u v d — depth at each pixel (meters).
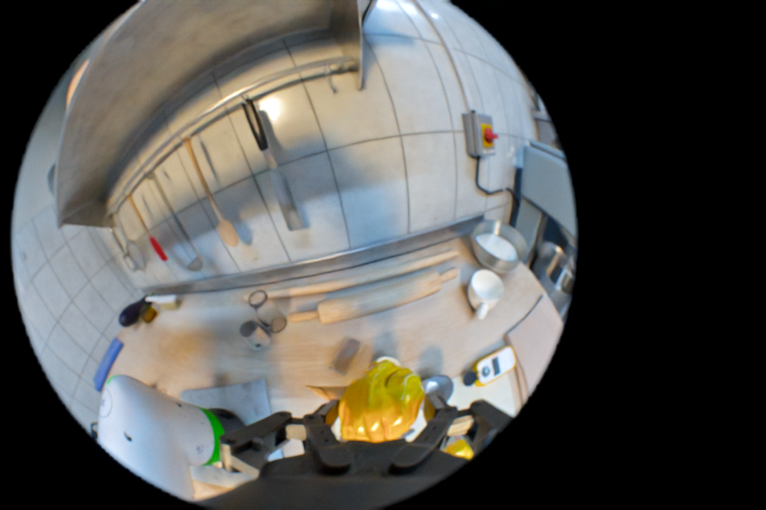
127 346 0.424
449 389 0.106
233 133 0.350
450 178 0.334
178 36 0.085
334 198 0.420
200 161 0.391
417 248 0.443
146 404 0.075
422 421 0.100
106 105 0.112
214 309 0.533
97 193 0.412
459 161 0.300
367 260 0.484
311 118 0.321
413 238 0.427
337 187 0.404
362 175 0.379
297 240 0.498
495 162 0.249
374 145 0.335
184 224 0.507
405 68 0.204
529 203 0.165
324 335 0.340
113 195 0.463
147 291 0.784
